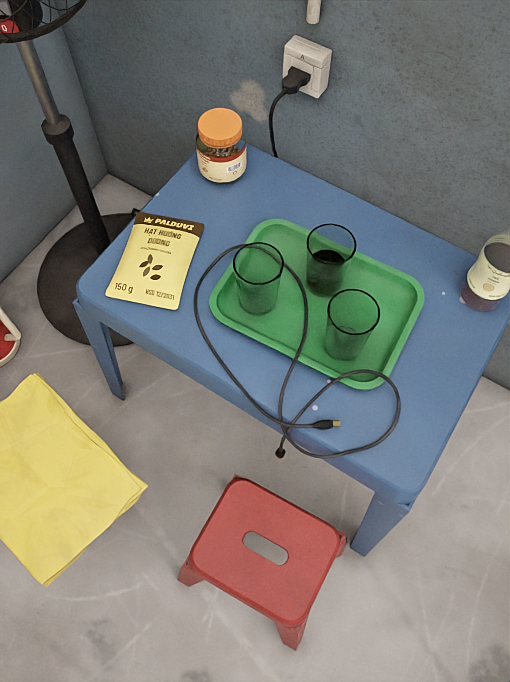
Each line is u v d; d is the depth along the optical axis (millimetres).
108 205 1572
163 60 1122
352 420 832
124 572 1170
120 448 1282
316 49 884
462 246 1064
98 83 1306
